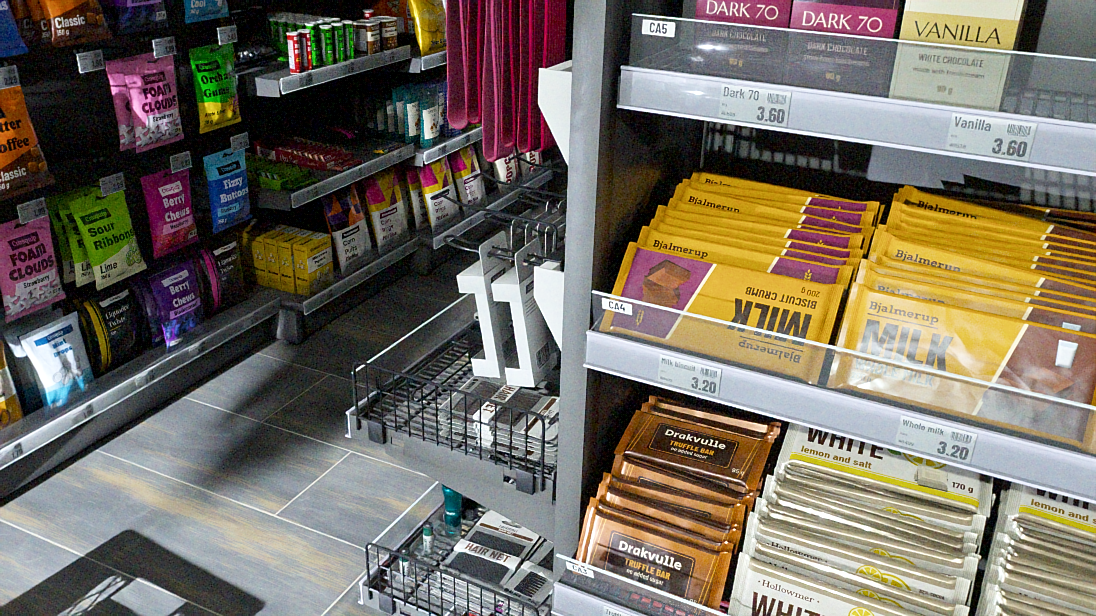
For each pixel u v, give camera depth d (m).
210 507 2.245
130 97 2.317
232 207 2.688
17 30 1.966
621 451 1.037
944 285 0.836
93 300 2.431
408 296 3.357
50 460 2.342
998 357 0.782
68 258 2.327
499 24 0.920
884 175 1.052
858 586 0.874
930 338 0.804
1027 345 0.775
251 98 3.106
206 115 2.539
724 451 1.021
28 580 2.005
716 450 1.023
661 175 1.040
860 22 0.756
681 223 0.971
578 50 0.829
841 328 0.885
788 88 0.783
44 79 2.417
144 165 2.764
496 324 1.050
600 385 0.999
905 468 0.950
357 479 2.362
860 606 0.857
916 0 0.731
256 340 2.956
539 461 1.084
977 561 0.859
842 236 0.923
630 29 0.872
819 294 0.857
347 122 3.598
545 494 1.056
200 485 2.322
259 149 3.106
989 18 0.713
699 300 0.892
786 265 0.897
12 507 2.225
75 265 2.308
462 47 0.941
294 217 3.431
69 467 2.375
